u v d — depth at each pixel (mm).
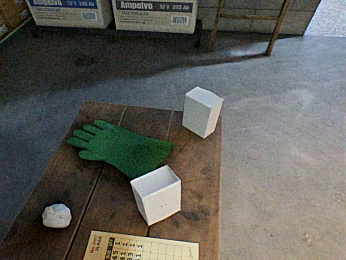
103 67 1692
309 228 910
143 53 1797
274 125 1266
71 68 1698
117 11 1741
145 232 560
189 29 1747
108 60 1750
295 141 1190
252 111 1342
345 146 1159
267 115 1317
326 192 1005
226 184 1046
